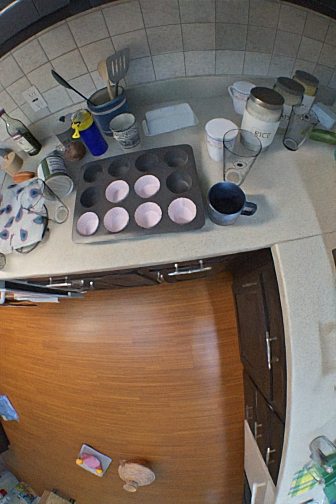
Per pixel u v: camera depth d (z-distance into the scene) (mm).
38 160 652
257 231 472
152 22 338
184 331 1253
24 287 761
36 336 1324
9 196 594
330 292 400
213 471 808
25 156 681
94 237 480
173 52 458
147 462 876
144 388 1146
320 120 554
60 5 111
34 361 1254
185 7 291
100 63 426
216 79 561
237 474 758
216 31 376
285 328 417
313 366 349
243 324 939
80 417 1075
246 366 881
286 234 461
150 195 492
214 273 1018
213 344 1204
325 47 331
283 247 453
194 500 648
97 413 1089
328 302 394
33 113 560
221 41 413
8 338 1332
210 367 1155
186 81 568
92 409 1102
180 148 533
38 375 1210
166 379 1157
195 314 1280
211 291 1314
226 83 577
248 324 839
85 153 617
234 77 548
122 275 712
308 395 323
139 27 350
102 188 521
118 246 500
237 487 678
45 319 1364
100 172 577
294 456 247
